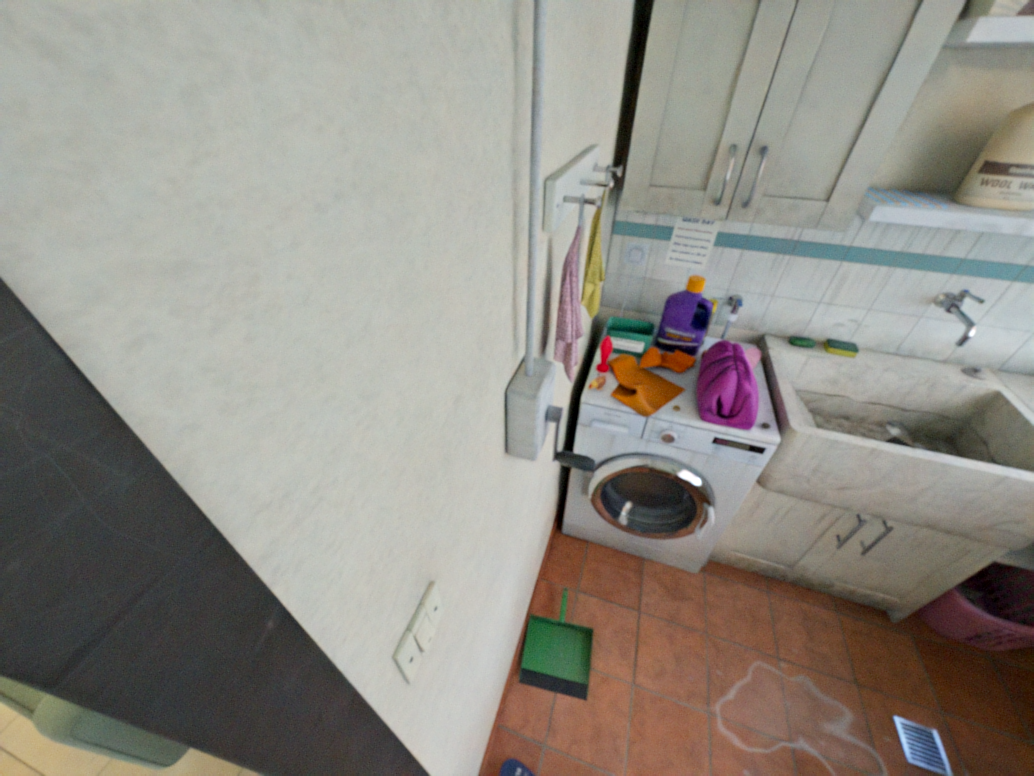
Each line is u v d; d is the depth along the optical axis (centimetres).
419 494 36.8
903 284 133.2
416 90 24.1
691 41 93.1
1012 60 98.7
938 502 114.7
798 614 158.9
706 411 119.9
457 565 52.9
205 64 13.3
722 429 120.1
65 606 11.7
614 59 84.2
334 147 19.2
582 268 103.1
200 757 123.3
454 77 27.8
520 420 58.9
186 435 15.3
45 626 11.4
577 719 132.1
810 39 86.5
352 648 31.0
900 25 82.0
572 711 133.7
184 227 13.8
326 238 19.9
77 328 11.7
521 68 38.5
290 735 23.6
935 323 137.1
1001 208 103.1
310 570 24.1
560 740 127.8
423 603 42.3
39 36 9.9
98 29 10.8
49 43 10.0
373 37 20.0
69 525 11.4
